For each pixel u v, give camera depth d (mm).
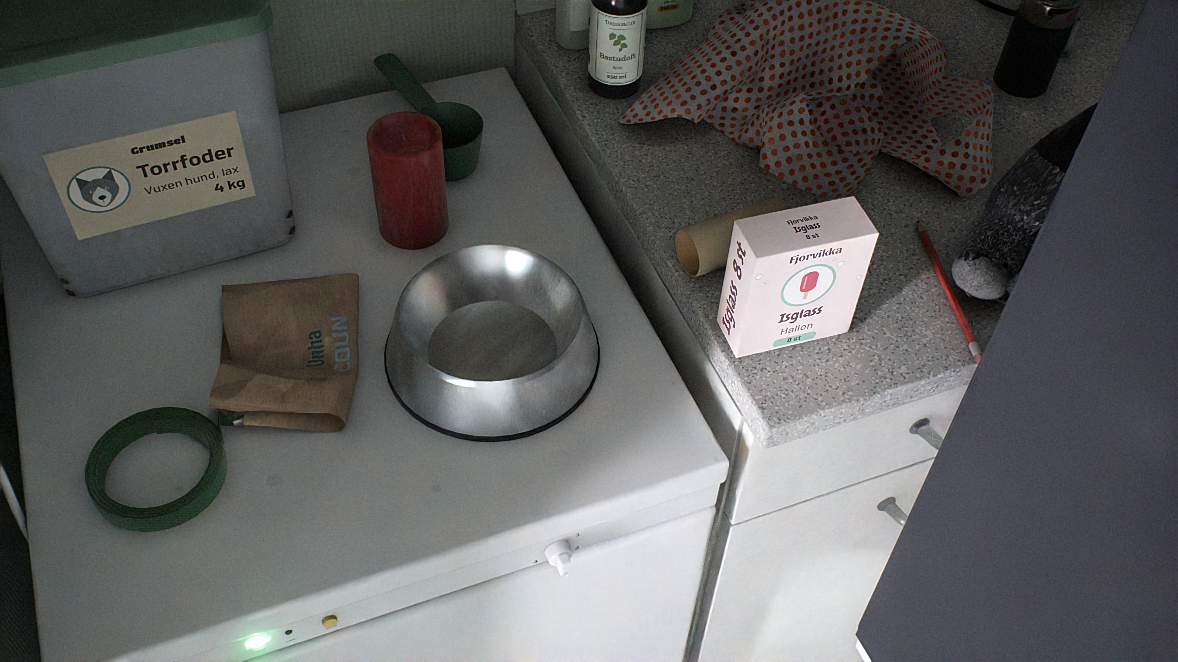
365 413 991
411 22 1265
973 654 797
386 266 1104
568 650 1121
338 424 980
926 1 1333
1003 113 1203
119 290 1074
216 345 1035
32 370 1011
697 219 1086
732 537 1097
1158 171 526
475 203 1164
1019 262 1005
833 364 977
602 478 955
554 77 1224
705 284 1032
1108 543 630
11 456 1157
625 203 1115
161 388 1002
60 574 884
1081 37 1296
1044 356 638
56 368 1013
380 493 939
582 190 1235
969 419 723
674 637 1196
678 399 1011
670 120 1180
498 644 1054
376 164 1048
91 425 975
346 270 1099
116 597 873
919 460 1128
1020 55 1189
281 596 878
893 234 1081
